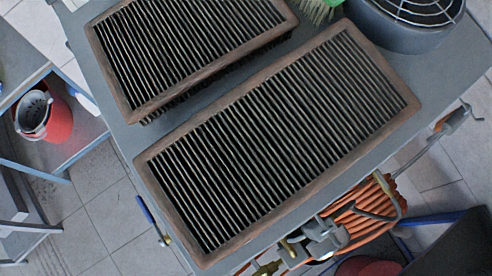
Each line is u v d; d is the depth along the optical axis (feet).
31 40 2.376
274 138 1.231
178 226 1.156
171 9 1.504
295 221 1.319
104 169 5.577
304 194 1.167
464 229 2.432
